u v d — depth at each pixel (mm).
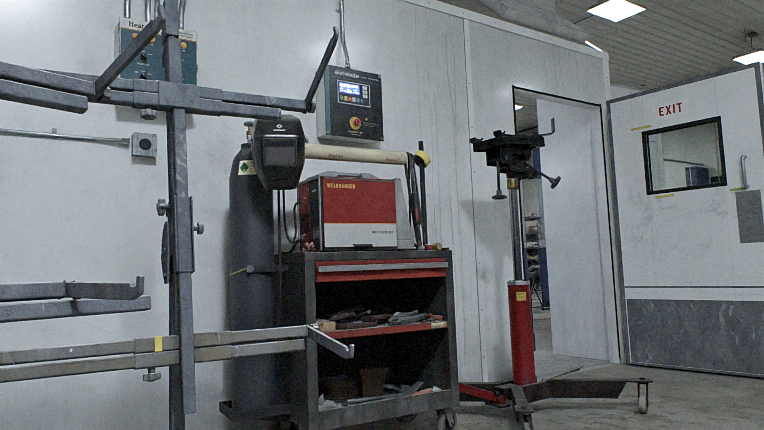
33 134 2392
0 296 1038
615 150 4574
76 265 2449
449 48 3830
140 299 1241
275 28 3105
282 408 2449
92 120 2542
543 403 3334
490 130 3972
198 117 2815
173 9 1742
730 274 3918
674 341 4179
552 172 5203
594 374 4134
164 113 2724
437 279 2772
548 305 8940
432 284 2808
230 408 2571
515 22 4372
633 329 4412
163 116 2719
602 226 4677
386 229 2649
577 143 4990
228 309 2802
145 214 2628
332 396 2716
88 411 2418
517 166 3248
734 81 3941
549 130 5242
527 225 16121
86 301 1153
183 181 1551
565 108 5103
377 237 2621
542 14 4681
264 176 2339
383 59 3504
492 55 4062
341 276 2433
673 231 4213
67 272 2427
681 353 4139
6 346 2280
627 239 4474
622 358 4552
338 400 2730
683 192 4169
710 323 4001
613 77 10656
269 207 2556
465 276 3703
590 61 4727
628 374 4089
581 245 4930
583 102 4605
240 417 2359
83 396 2414
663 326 4242
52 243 2406
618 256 4523
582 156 4944
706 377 3890
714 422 2826
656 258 4300
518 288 3148
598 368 4359
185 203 1535
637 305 4395
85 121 2526
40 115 2429
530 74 4276
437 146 3680
